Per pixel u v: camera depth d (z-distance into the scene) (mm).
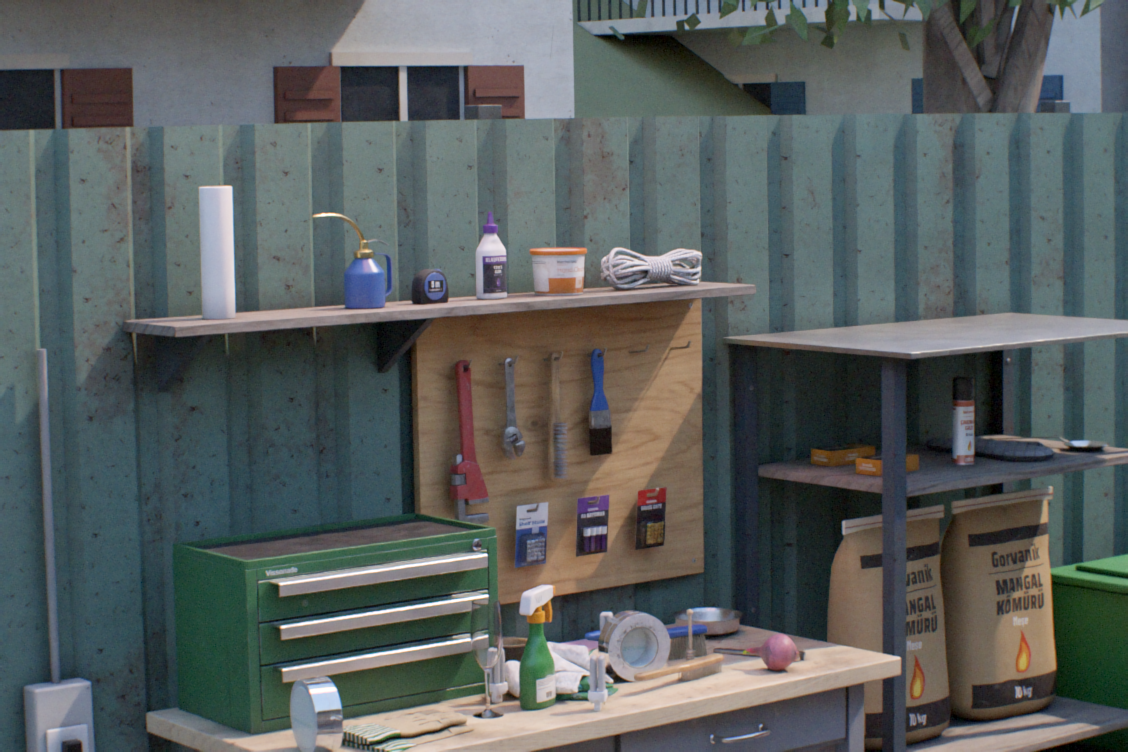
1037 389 6362
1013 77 10227
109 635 4807
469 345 5252
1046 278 6357
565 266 5230
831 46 11017
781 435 5861
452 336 5224
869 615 5608
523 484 5359
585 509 5414
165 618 4902
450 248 5237
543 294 5248
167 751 4922
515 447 5292
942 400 6152
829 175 5876
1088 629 6159
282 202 4983
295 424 5034
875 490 5454
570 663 4969
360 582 4722
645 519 5523
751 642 5400
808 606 5921
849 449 5751
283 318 4767
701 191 5667
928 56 10890
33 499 4691
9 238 4628
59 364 4730
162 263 4836
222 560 4672
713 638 5451
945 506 6183
